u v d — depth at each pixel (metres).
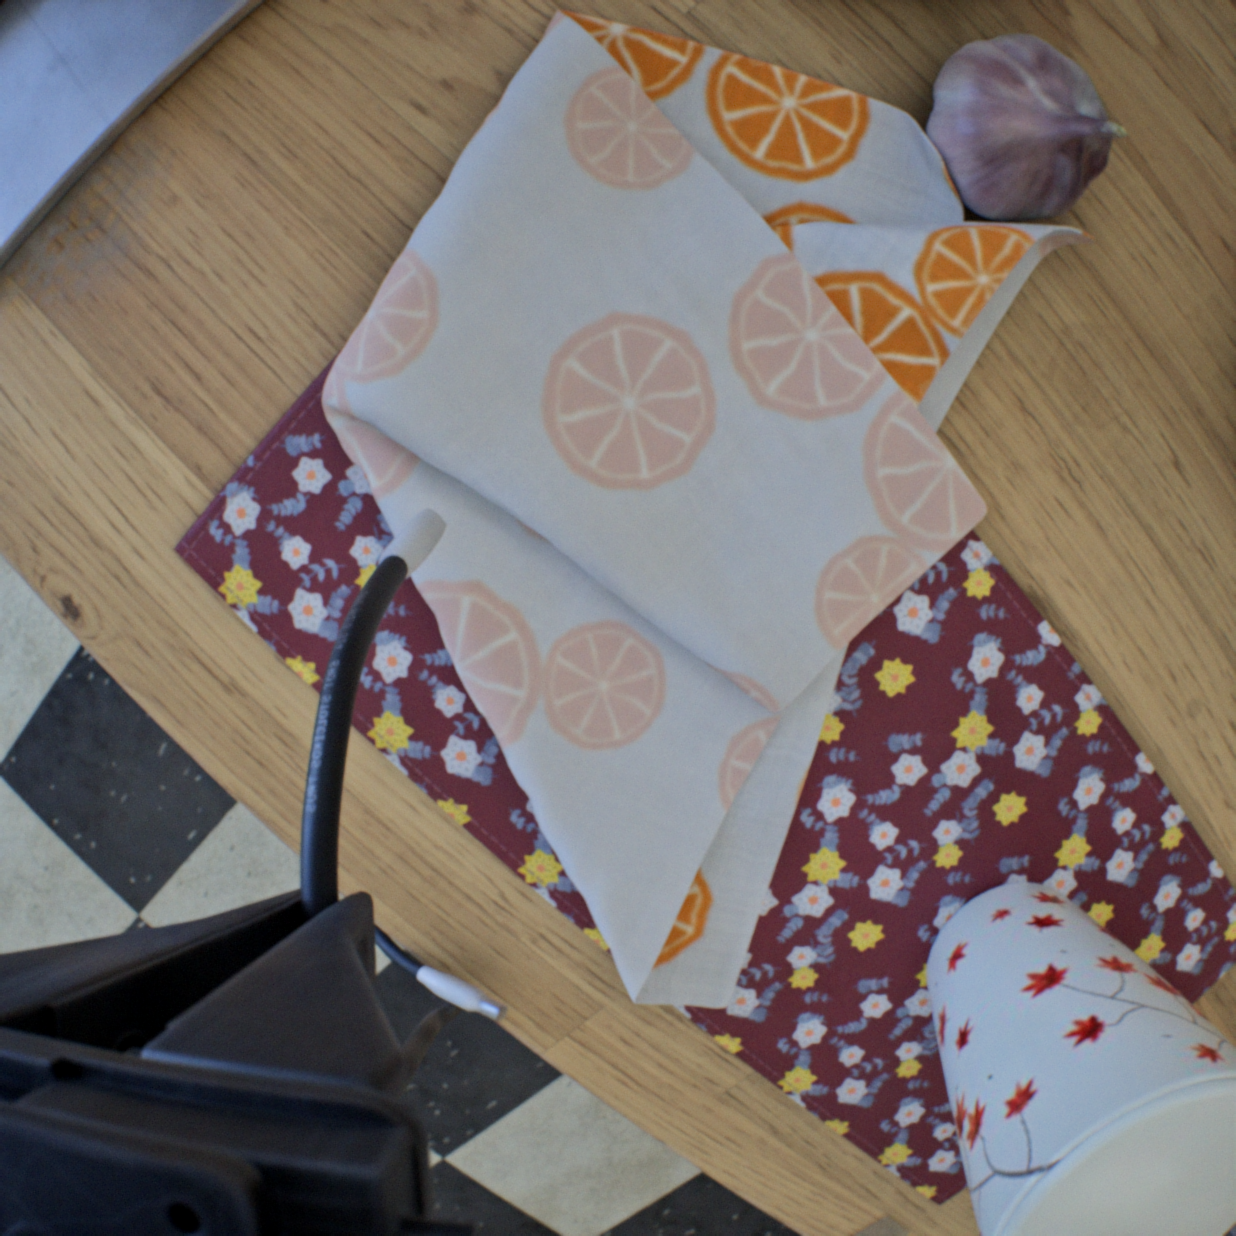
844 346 0.271
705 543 0.285
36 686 1.262
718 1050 0.340
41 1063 0.064
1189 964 0.330
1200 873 0.319
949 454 0.280
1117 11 0.248
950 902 0.321
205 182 0.269
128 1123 0.058
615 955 0.307
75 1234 0.051
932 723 0.305
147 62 0.248
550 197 0.258
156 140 0.264
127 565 0.299
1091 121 0.206
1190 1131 0.185
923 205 0.266
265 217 0.272
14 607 1.234
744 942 0.323
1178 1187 0.188
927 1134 0.349
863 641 0.299
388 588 0.178
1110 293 0.273
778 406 0.277
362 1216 0.056
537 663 0.292
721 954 0.324
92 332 0.280
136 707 1.267
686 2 0.254
